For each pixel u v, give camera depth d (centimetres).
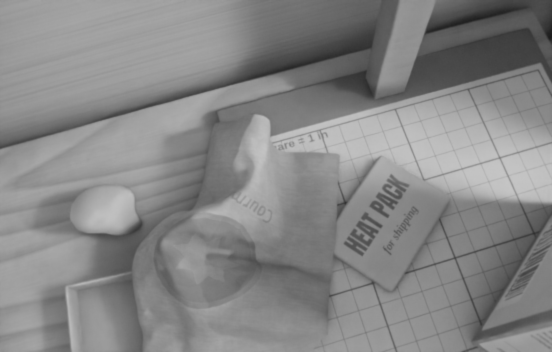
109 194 62.0
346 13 69.1
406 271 61.9
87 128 71.1
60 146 70.4
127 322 62.4
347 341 59.5
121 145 70.2
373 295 61.1
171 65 68.7
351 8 68.4
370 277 60.7
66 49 60.3
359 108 69.0
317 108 69.2
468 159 66.2
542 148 66.4
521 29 72.4
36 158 69.9
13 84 63.0
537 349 46.9
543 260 52.9
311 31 70.6
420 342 59.2
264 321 53.3
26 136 73.8
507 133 67.2
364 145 67.2
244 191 57.7
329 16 68.7
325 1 65.7
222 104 71.8
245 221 59.1
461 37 74.2
